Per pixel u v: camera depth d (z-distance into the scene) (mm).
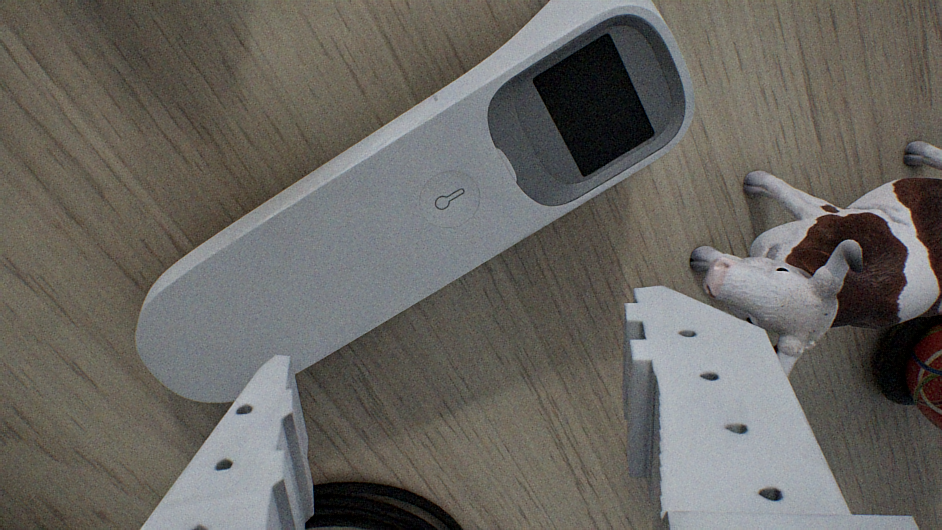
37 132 177
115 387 203
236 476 85
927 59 272
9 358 190
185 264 179
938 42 272
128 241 192
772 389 90
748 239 269
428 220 182
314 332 189
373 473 242
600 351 260
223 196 197
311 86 196
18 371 192
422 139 173
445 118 171
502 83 171
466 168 178
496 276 235
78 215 186
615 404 271
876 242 210
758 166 260
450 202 181
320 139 201
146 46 179
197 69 185
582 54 172
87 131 180
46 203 182
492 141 176
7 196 179
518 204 185
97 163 183
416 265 186
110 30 175
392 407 237
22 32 169
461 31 206
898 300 203
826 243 214
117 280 194
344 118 202
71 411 200
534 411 258
